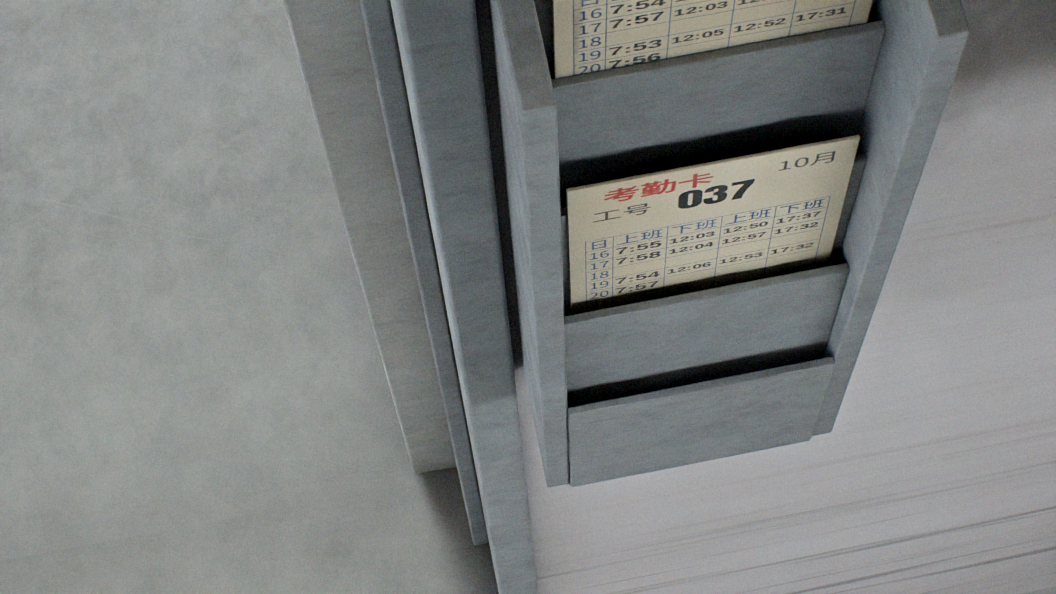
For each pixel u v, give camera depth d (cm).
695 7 59.5
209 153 192.8
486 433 97.3
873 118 66.6
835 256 76.5
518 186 65.0
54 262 190.0
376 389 186.0
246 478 183.8
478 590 180.5
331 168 123.4
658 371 81.4
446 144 68.3
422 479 183.5
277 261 189.6
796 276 75.0
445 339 133.2
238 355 187.1
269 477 183.8
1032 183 84.3
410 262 138.5
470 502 168.8
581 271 72.5
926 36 57.9
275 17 196.7
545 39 61.3
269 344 187.4
